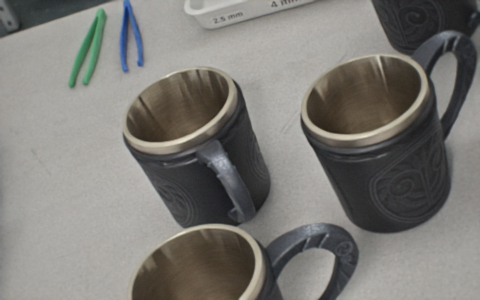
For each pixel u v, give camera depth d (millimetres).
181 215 860
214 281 747
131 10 1155
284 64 1003
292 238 690
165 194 847
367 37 992
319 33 1021
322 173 876
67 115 1061
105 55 1120
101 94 1068
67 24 1196
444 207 803
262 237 844
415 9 904
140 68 1079
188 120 890
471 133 852
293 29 1041
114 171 969
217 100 872
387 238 799
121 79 1076
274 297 686
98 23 1150
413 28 919
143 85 1055
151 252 718
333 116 814
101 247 898
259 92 984
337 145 747
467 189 808
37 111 1085
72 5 2929
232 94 820
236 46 1051
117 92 1061
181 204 845
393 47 960
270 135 933
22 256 924
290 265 812
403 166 753
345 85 811
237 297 754
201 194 831
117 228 910
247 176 843
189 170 813
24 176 1010
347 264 709
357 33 1001
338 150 746
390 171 754
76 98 1078
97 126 1030
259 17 1076
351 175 762
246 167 839
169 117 883
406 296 752
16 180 1009
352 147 742
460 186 813
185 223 865
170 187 832
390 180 759
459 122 866
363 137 735
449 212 797
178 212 859
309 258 811
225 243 722
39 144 1041
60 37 1180
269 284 676
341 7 1041
